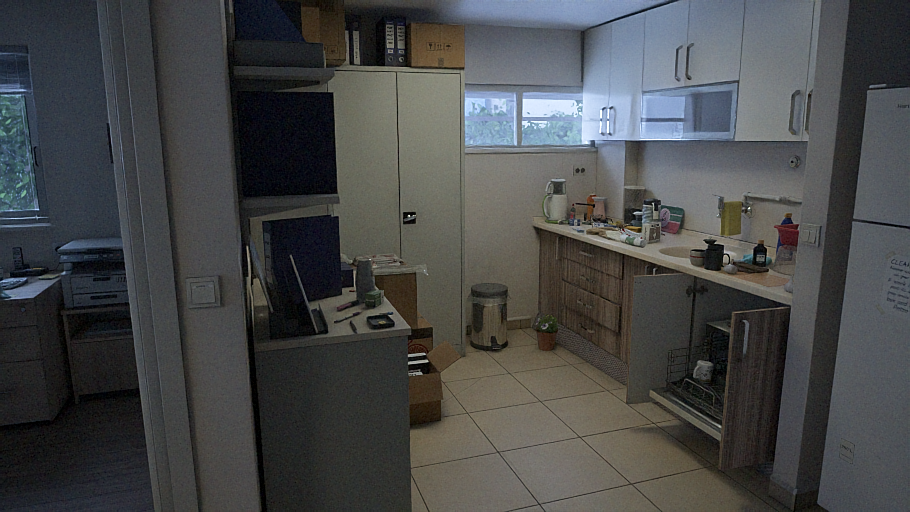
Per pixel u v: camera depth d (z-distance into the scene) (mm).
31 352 3135
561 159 4741
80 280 3411
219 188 1544
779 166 3293
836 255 2292
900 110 1976
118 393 3613
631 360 3123
